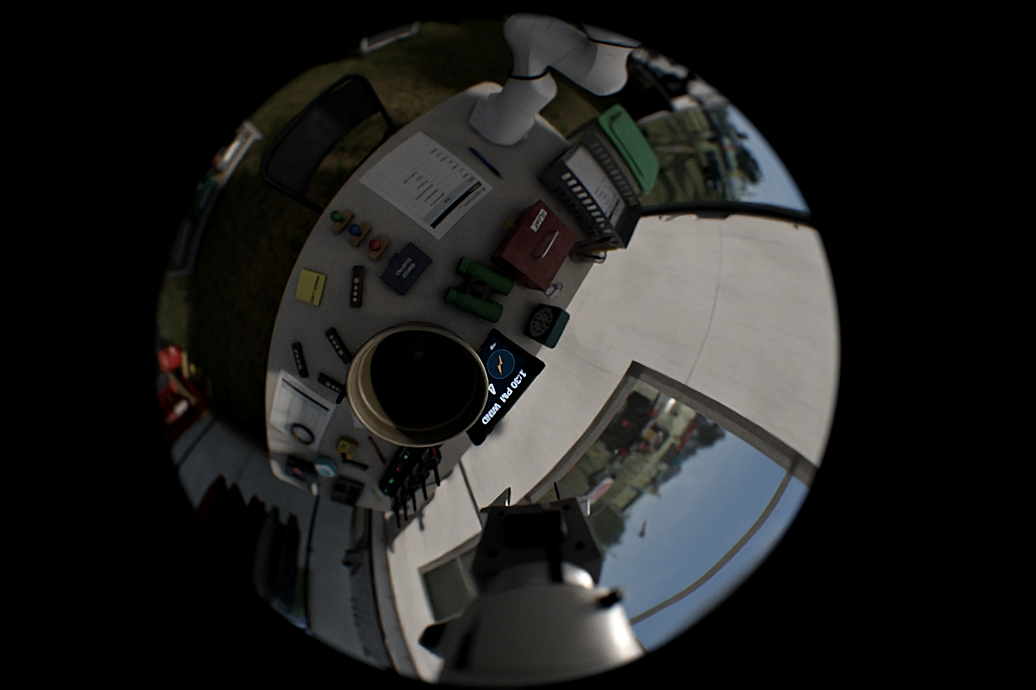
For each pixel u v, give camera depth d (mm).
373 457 518
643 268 505
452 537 564
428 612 299
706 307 293
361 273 340
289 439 363
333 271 318
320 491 462
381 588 498
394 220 336
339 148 469
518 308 540
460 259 432
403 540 798
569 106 757
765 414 105
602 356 522
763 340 142
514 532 93
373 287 374
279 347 298
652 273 469
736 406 172
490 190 386
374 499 584
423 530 718
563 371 616
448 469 666
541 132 341
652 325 421
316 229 259
